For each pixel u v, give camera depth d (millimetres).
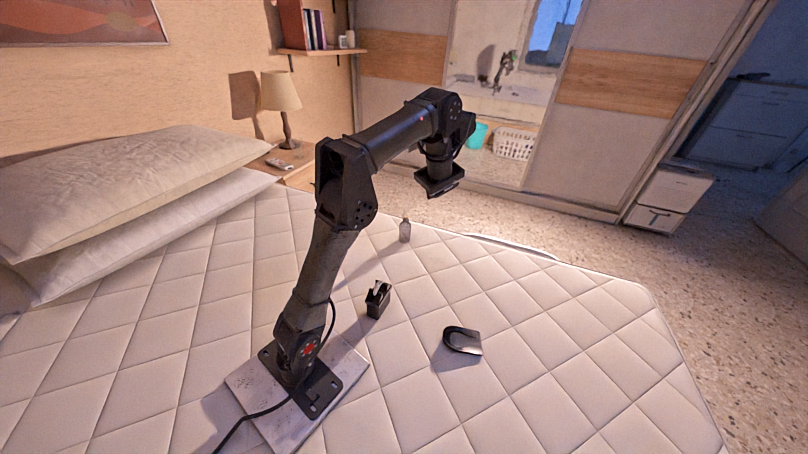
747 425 1020
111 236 666
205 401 483
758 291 1629
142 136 813
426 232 943
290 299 445
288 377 477
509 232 1939
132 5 894
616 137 1850
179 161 745
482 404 513
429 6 1817
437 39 1905
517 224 2032
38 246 506
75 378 496
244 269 743
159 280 691
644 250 1883
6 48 708
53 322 579
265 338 587
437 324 648
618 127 1815
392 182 2438
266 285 704
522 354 601
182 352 550
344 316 646
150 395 484
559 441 474
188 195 823
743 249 1984
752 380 1168
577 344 631
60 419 446
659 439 487
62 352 531
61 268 593
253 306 650
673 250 1909
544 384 552
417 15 1869
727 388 1131
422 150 527
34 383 484
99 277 642
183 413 466
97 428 440
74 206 560
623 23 1540
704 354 1254
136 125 1006
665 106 1672
